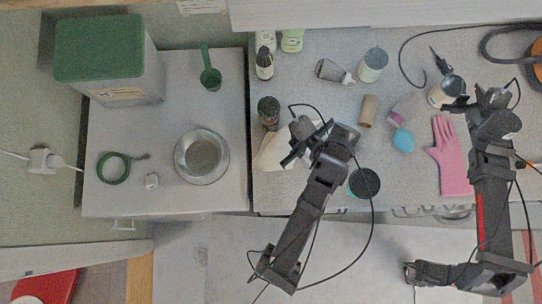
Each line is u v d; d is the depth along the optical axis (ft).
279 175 3.632
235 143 3.888
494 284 2.406
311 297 3.631
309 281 3.666
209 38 4.145
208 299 3.649
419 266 3.295
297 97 3.818
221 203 3.744
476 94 3.064
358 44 3.943
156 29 3.920
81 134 4.156
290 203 3.565
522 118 3.707
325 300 3.621
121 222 5.151
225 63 4.107
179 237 6.398
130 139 3.927
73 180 3.944
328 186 2.319
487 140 2.624
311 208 2.255
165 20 3.763
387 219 6.384
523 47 3.888
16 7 2.233
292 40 3.695
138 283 6.219
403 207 5.000
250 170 4.538
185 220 5.888
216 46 4.328
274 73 3.888
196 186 3.791
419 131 3.702
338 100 3.800
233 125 3.936
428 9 1.824
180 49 4.364
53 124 3.621
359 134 2.438
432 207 4.998
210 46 4.322
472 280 2.357
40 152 3.224
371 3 1.756
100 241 4.496
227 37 4.139
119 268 6.300
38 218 3.324
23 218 3.123
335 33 3.980
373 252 3.716
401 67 3.840
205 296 3.657
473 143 2.695
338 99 3.802
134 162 3.866
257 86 3.858
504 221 2.401
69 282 6.072
